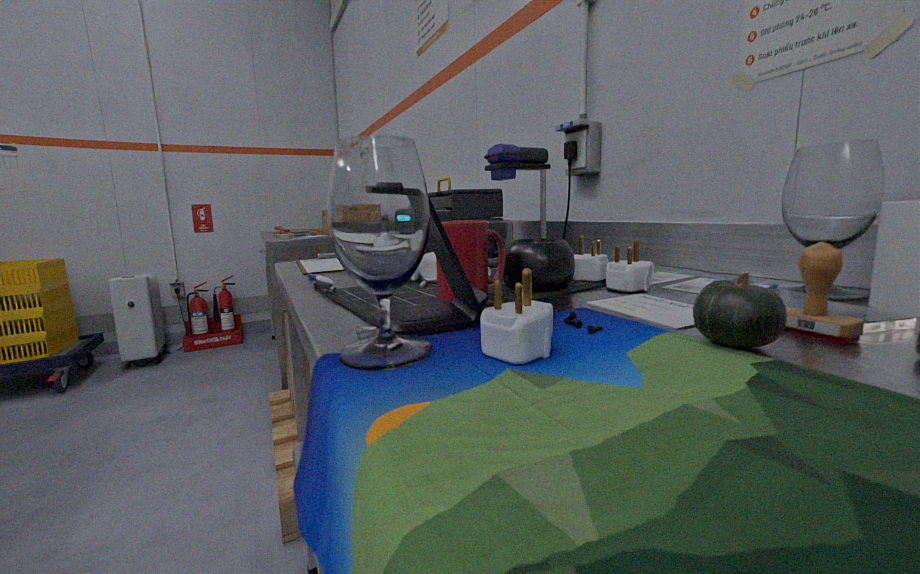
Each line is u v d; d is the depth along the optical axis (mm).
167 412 2540
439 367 366
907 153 621
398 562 172
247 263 4006
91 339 3265
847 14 666
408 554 171
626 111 1040
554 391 310
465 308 523
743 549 166
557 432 254
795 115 729
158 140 3571
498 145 946
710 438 242
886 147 638
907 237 472
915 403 280
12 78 3198
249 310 4052
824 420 259
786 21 732
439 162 2079
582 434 251
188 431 2300
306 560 1410
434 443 248
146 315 3256
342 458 264
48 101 3286
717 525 178
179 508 1696
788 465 217
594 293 648
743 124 802
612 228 1008
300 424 1267
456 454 237
